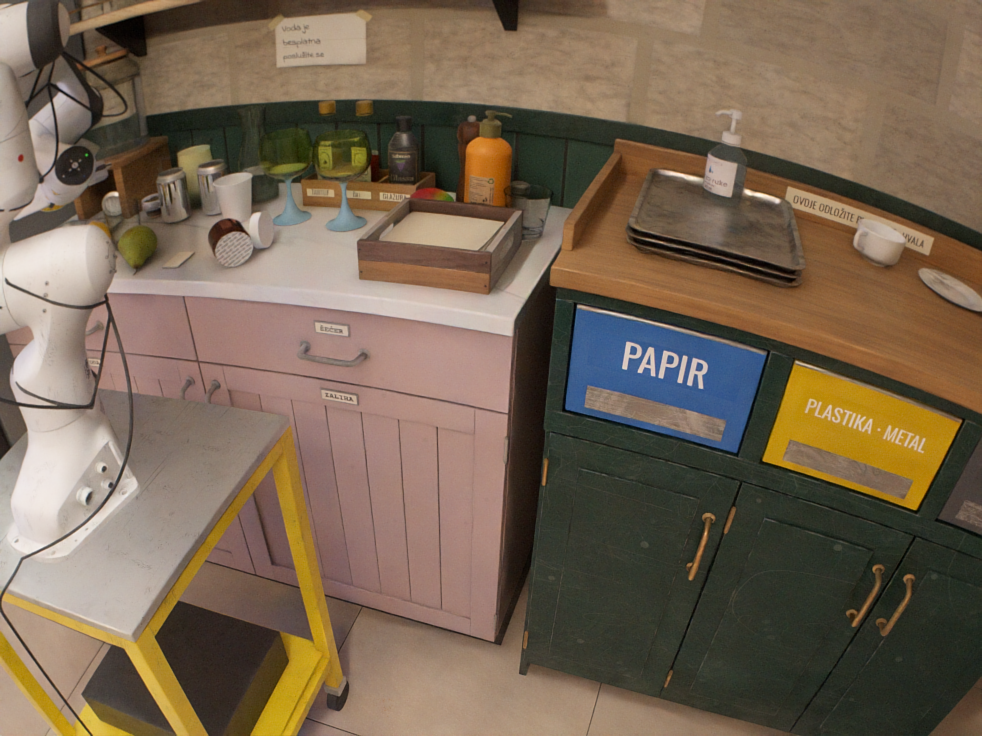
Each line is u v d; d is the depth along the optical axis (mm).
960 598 1058
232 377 1252
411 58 1111
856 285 943
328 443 1320
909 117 888
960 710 1632
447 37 1058
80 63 637
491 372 1087
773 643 1304
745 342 889
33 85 612
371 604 1661
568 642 1500
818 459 987
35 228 1316
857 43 821
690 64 977
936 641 1150
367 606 1792
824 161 1031
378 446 1289
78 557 850
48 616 835
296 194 1333
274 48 1134
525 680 1681
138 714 1229
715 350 919
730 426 1004
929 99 841
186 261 1133
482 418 1162
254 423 1015
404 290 1031
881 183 1014
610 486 1157
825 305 881
